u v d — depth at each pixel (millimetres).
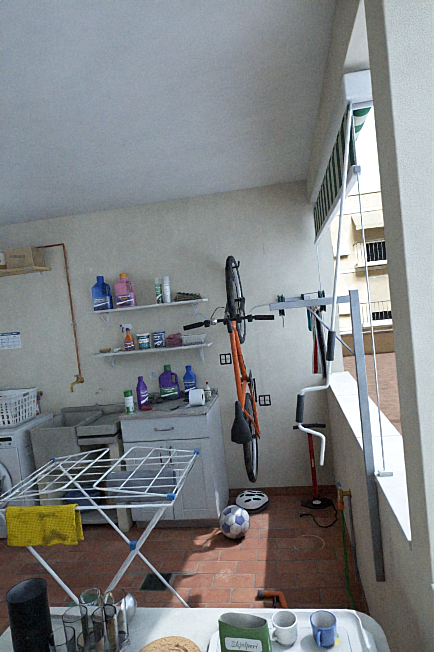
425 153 870
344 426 2386
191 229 3559
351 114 1417
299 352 3488
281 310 1578
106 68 1578
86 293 3740
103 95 1768
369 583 1984
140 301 3669
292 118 2200
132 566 2809
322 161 2317
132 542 2217
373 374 8169
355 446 1994
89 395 3799
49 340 3824
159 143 2339
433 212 875
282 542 2898
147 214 3609
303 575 2533
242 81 1776
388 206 975
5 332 3886
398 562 1268
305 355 3482
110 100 1815
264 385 3551
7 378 3914
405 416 1012
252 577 2566
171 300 3497
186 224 3563
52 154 2331
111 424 3200
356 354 1490
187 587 2542
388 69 872
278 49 1575
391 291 1026
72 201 3297
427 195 875
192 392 3221
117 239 3664
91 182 2885
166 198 3510
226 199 3498
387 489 1368
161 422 3141
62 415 3746
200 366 3625
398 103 872
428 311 889
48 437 3271
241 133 2324
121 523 3266
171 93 1812
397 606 1353
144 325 3677
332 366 3454
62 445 3258
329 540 2862
